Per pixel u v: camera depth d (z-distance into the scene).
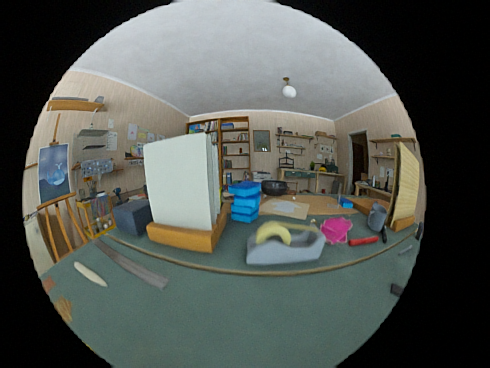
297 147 3.027
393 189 0.159
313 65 0.820
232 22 0.357
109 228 0.958
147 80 1.301
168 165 0.254
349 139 2.106
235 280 0.183
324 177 3.186
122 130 1.452
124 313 0.087
